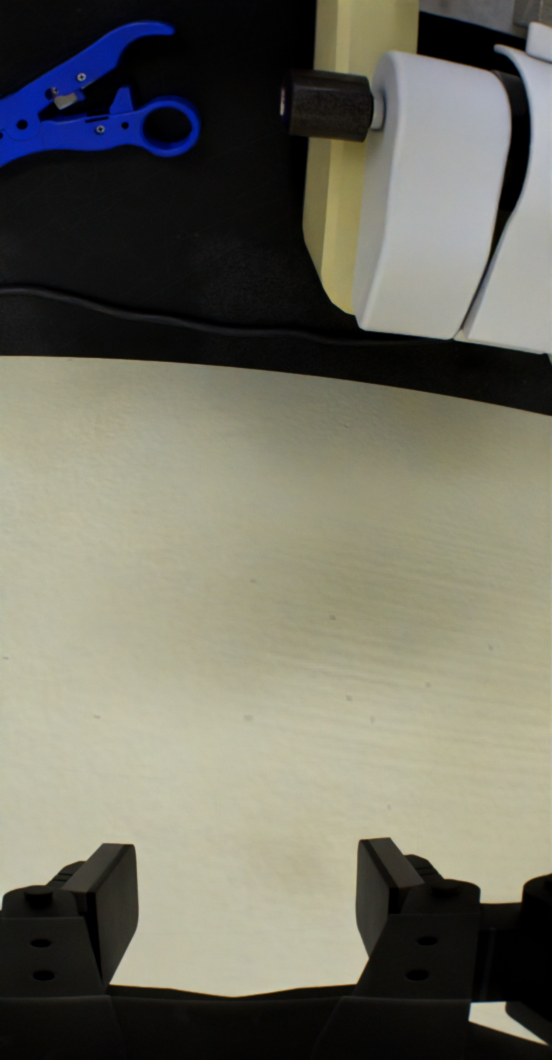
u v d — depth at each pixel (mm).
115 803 233
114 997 61
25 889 92
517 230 171
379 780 244
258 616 288
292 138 271
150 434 355
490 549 322
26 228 319
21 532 308
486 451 371
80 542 307
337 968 197
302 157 279
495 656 282
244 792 239
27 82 244
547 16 139
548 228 165
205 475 338
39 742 246
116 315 363
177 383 384
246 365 397
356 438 366
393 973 53
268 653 277
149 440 352
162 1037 52
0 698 255
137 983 191
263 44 227
